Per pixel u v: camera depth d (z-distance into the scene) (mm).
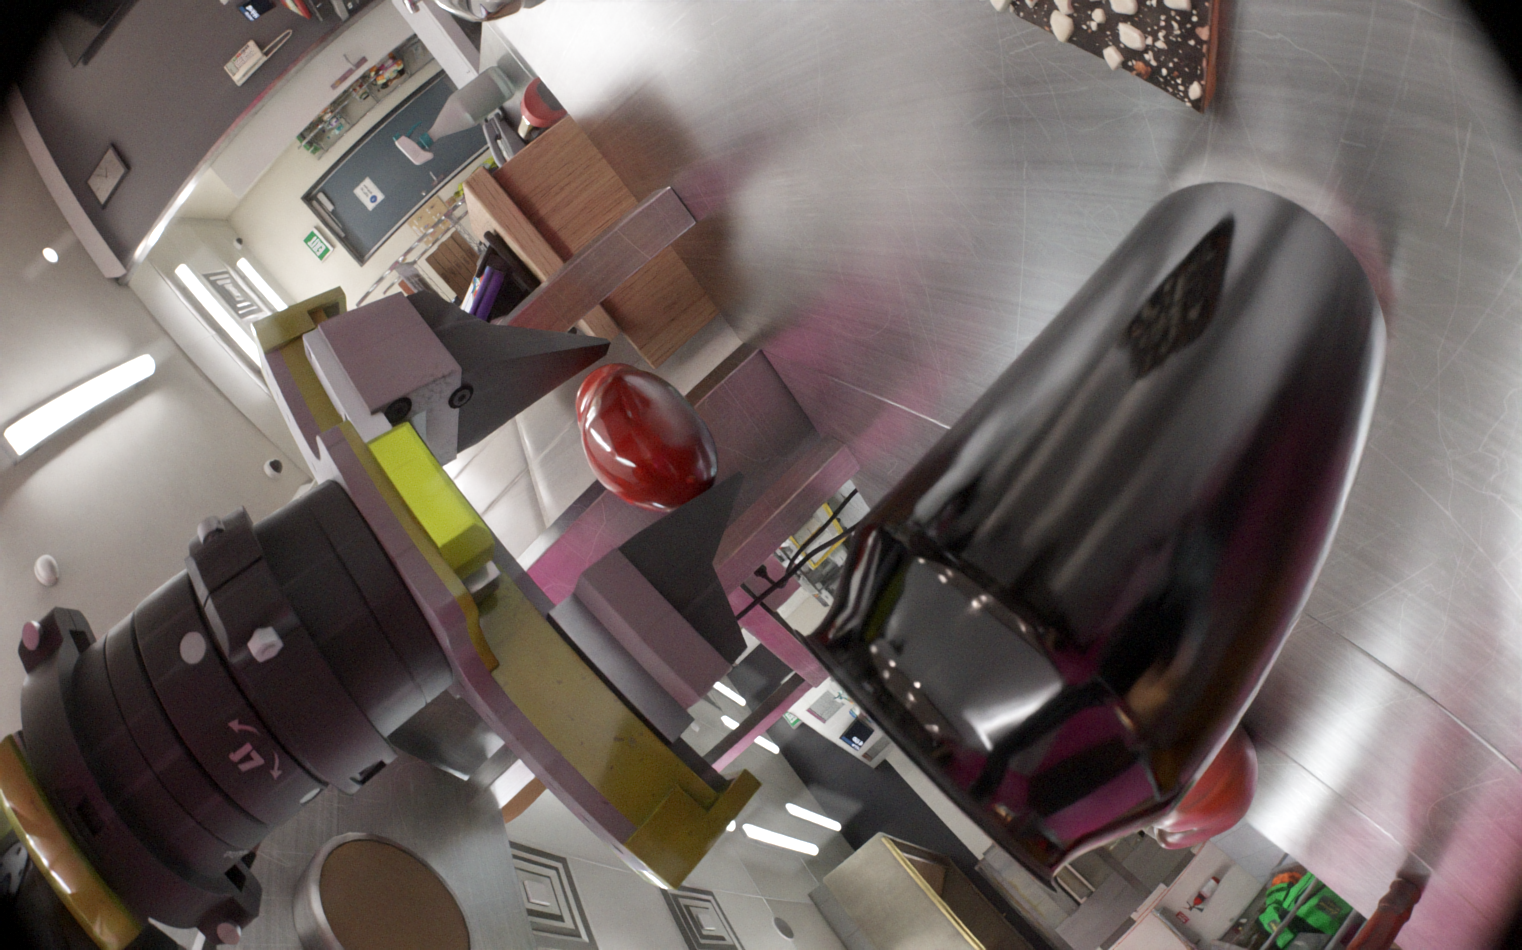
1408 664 86
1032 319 162
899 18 103
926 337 227
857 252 216
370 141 3875
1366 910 144
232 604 62
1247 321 54
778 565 899
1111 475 54
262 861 194
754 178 228
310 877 196
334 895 200
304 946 171
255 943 145
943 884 5125
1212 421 51
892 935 3338
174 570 1283
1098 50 69
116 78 860
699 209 305
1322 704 137
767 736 7599
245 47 1345
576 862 2248
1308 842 192
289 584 77
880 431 365
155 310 1782
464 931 260
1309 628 128
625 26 186
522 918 349
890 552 66
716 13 145
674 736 116
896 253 195
